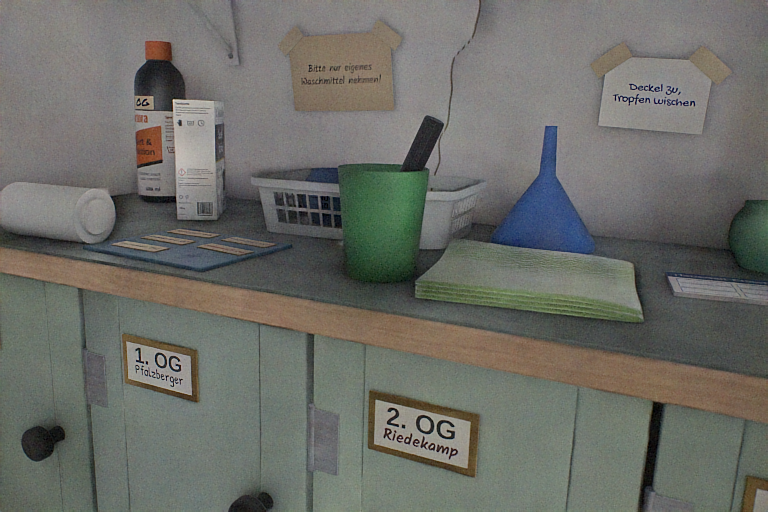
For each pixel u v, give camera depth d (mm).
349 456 515
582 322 446
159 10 949
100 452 643
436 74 803
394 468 499
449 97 805
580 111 744
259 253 608
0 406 700
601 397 421
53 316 636
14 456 706
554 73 743
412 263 537
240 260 586
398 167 569
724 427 392
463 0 759
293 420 532
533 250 581
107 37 990
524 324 438
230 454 569
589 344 406
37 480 696
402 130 842
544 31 734
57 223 625
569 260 559
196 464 589
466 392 462
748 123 678
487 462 465
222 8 888
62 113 946
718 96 682
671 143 714
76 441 655
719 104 684
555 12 722
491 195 814
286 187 696
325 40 845
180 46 955
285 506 553
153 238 650
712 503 403
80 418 646
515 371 423
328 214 742
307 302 485
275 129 927
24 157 903
